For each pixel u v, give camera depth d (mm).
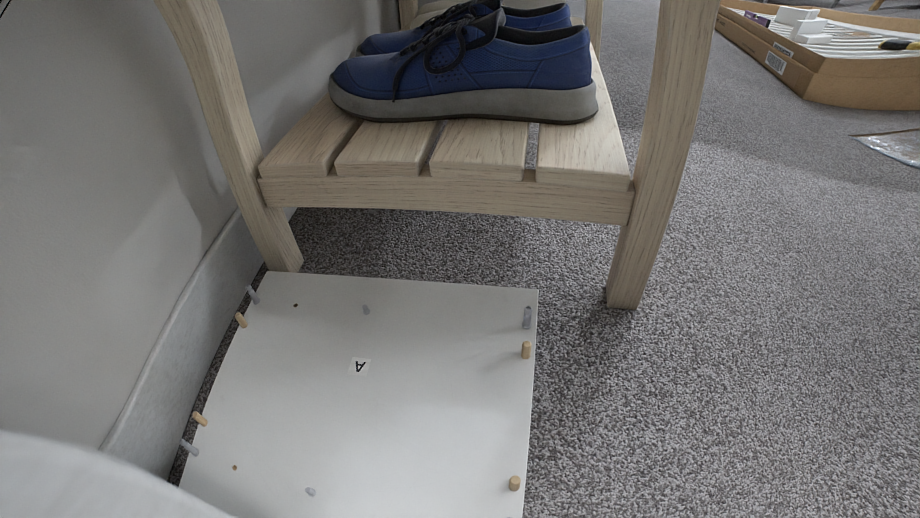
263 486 289
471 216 562
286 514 275
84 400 245
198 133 357
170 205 338
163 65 282
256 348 377
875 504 282
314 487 292
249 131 359
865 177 678
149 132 285
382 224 558
